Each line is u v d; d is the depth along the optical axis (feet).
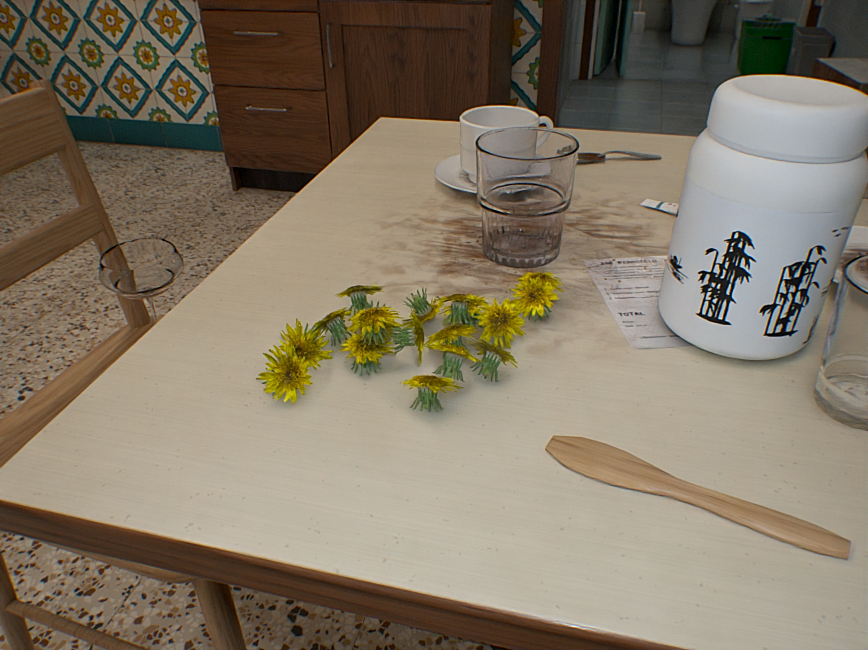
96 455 1.273
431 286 1.779
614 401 1.380
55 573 3.972
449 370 1.341
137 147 10.394
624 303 1.692
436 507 1.156
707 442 1.276
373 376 1.463
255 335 1.602
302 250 1.964
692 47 15.731
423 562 1.063
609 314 1.652
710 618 0.973
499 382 1.438
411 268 1.863
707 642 0.943
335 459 1.255
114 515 1.151
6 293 6.729
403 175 2.444
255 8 7.448
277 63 7.711
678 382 1.427
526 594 1.012
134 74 9.824
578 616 0.980
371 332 1.431
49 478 1.225
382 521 1.132
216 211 8.311
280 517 1.143
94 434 1.322
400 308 1.691
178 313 1.689
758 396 1.385
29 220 8.195
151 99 9.965
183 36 9.315
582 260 1.885
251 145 8.352
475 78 7.206
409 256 1.922
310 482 1.208
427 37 7.144
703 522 1.118
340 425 1.333
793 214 1.272
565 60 11.486
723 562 1.052
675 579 1.029
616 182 2.357
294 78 7.750
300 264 1.893
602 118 11.216
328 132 7.985
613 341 1.557
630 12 12.802
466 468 1.231
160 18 9.268
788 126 1.217
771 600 0.995
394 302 1.715
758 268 1.341
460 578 1.038
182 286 6.783
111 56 9.771
